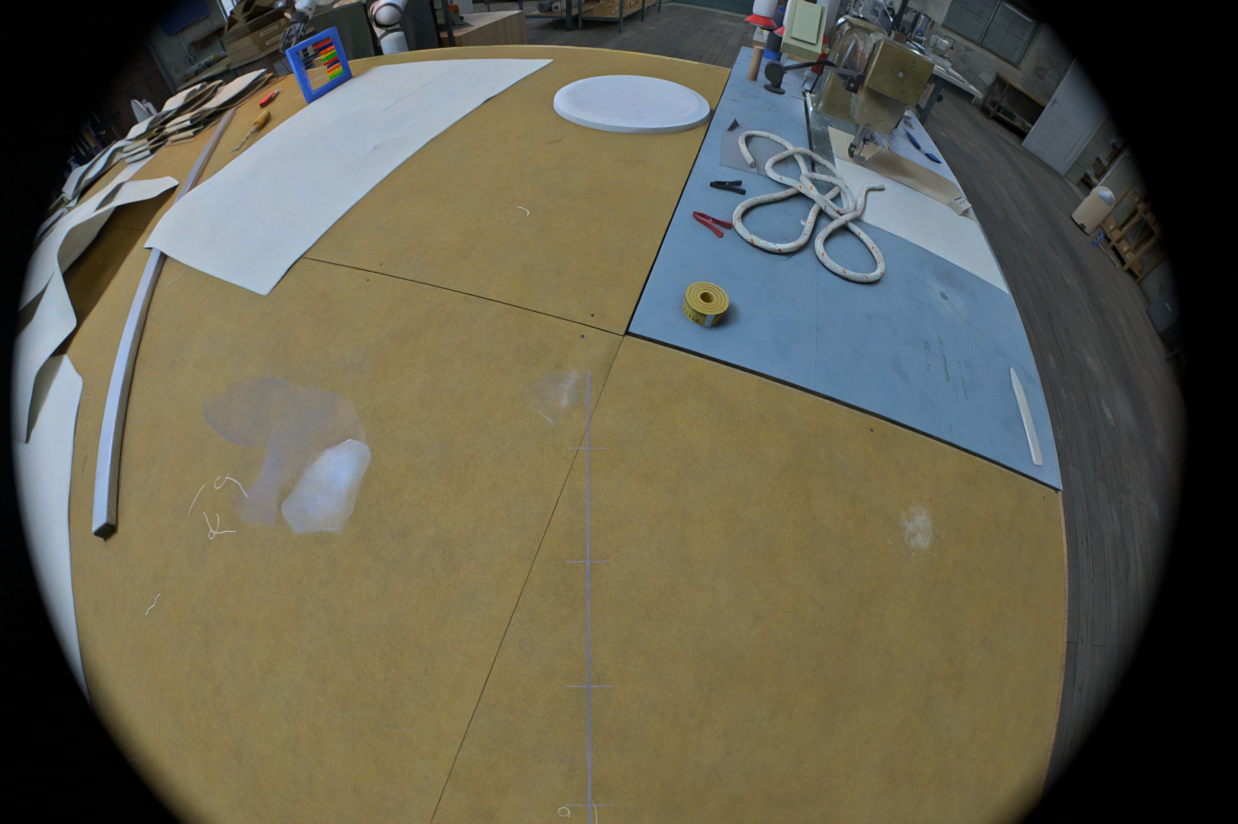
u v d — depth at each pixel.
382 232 0.479
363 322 0.403
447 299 0.416
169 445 0.325
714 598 0.281
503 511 0.311
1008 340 0.416
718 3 5.050
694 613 0.276
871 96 0.465
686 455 0.335
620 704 0.244
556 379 0.369
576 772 0.219
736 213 0.480
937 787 0.185
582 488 0.321
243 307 0.423
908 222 0.526
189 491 0.302
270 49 1.844
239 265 0.466
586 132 0.605
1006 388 0.376
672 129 0.608
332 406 0.353
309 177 0.577
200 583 0.260
